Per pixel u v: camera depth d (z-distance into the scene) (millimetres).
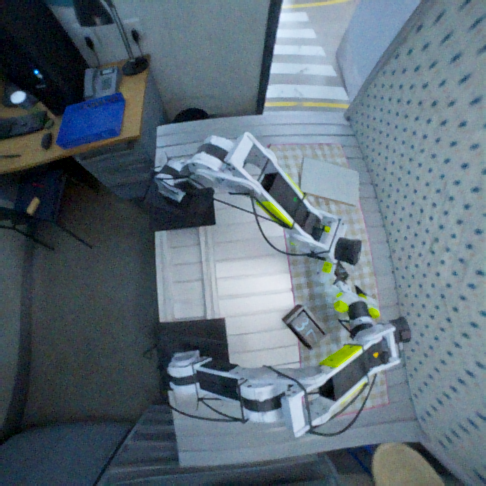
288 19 2201
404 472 815
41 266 1527
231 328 671
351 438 573
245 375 347
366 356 331
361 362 321
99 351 1383
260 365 643
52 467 948
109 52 995
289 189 387
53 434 1139
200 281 717
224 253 725
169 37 978
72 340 1397
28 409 1280
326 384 314
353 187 740
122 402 1297
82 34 874
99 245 1559
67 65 834
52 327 1417
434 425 537
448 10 432
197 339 613
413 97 496
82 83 950
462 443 489
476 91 385
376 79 612
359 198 774
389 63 550
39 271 1518
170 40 997
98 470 885
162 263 687
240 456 569
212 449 584
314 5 2265
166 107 1539
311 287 694
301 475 627
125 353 1383
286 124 846
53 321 1428
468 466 495
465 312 431
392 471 815
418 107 487
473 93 388
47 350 1375
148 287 1486
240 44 1073
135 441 819
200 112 1496
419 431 566
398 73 527
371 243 735
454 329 457
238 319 677
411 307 603
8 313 1254
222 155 353
